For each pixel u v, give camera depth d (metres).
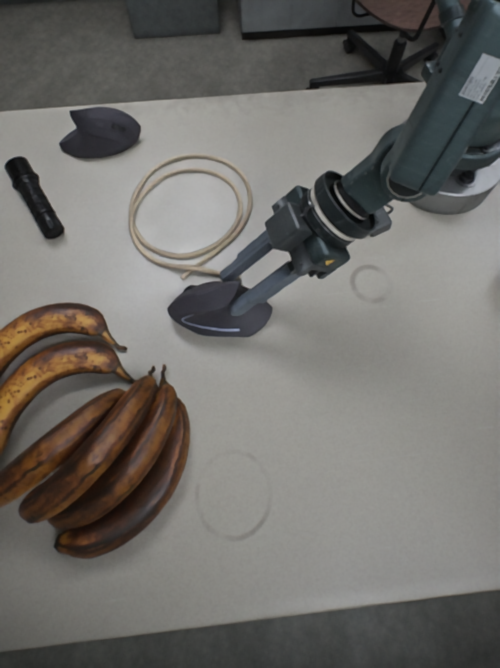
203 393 0.490
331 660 1.052
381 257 0.574
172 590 0.404
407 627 1.081
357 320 0.531
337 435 0.468
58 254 0.579
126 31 2.255
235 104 0.716
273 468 0.453
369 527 0.427
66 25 2.283
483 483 0.445
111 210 0.614
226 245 0.582
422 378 0.497
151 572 0.411
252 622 1.087
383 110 0.708
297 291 0.551
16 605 0.399
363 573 0.409
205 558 0.416
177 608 0.397
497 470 0.451
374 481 0.446
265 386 0.493
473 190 0.571
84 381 0.497
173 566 0.413
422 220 0.602
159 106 0.715
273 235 0.417
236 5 2.362
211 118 0.701
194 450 0.462
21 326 0.495
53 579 0.408
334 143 0.673
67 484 0.378
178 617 0.394
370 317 0.533
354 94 0.727
